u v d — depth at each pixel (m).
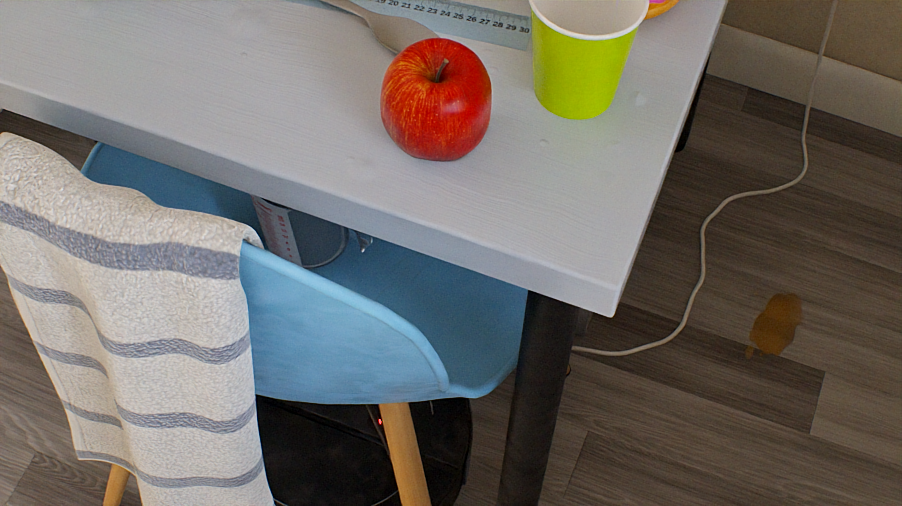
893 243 1.760
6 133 0.758
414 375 0.902
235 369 0.800
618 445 1.570
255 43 0.923
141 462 0.894
